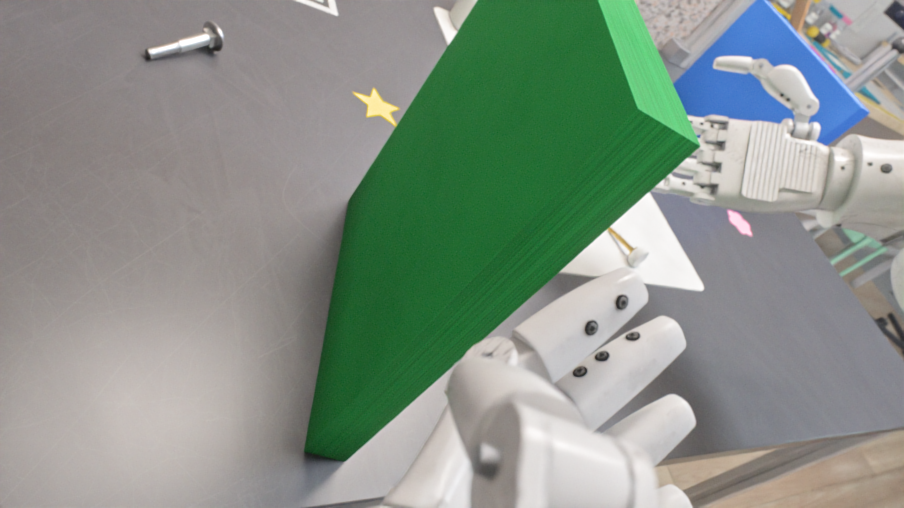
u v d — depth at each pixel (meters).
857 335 0.900
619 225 0.704
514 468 0.053
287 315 0.392
